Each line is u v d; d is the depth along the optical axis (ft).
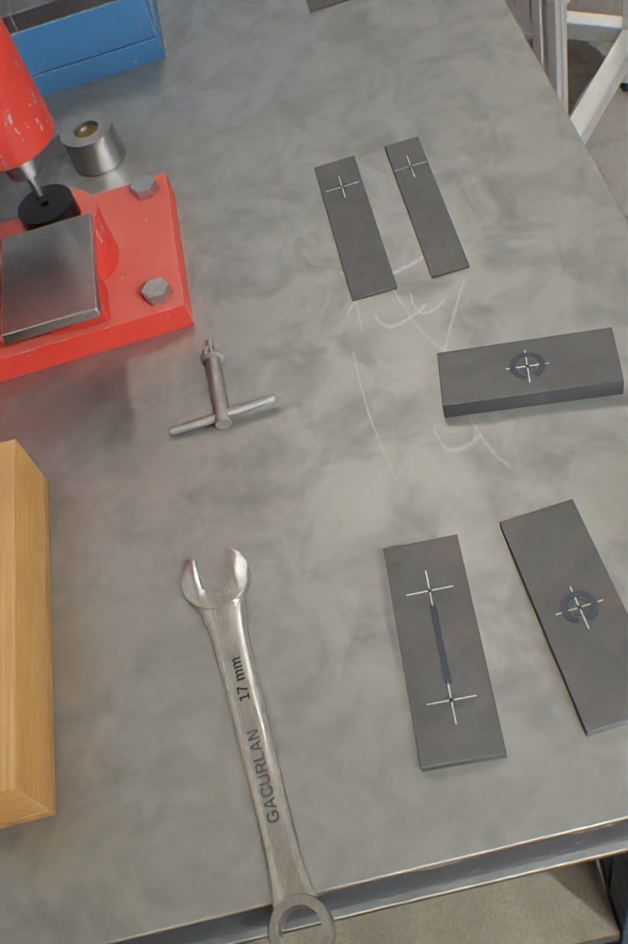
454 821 1.486
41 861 1.593
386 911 3.416
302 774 1.577
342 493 1.855
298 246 2.251
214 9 2.880
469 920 3.343
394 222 2.225
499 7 2.581
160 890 1.526
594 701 1.519
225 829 1.556
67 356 2.194
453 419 1.892
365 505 1.829
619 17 6.247
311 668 1.674
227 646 1.711
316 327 2.101
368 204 2.267
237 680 1.672
